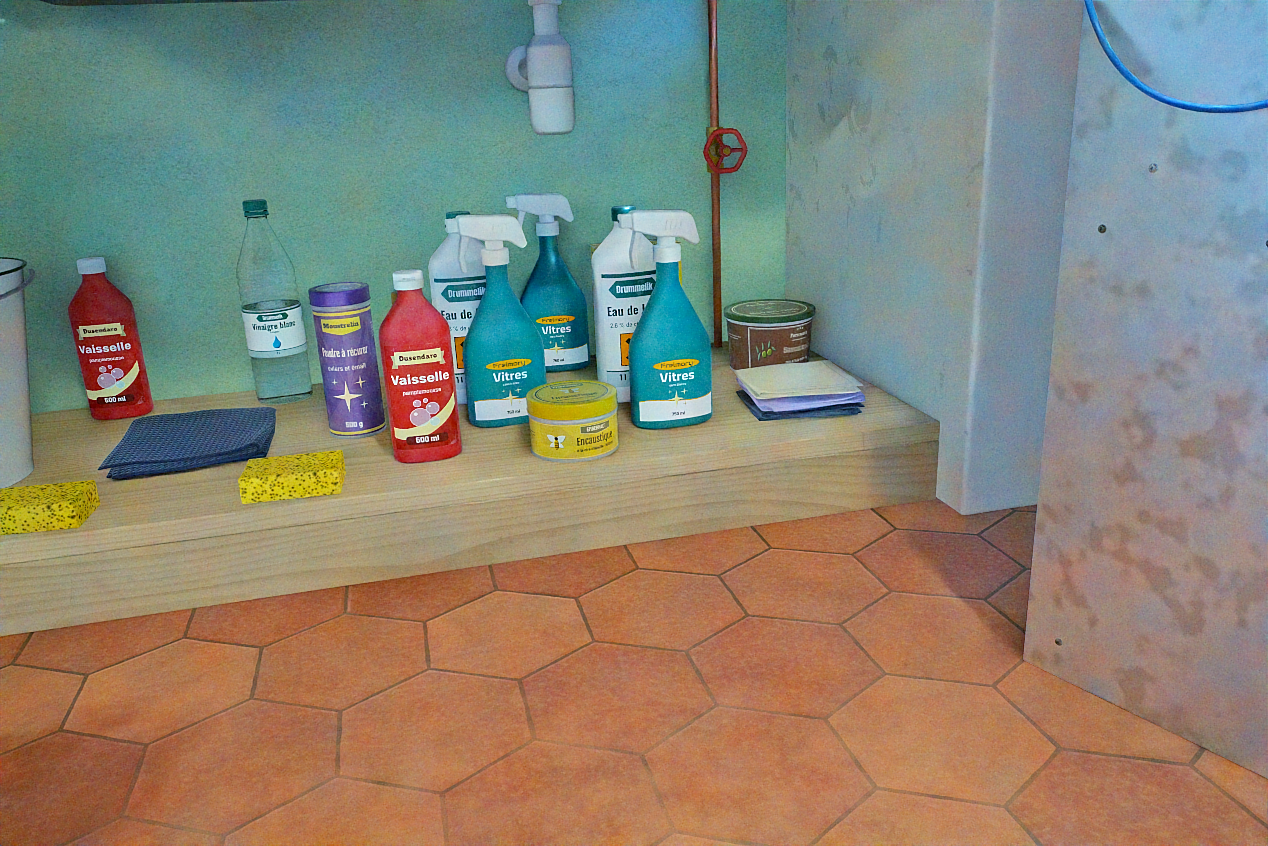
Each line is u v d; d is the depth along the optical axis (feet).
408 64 4.708
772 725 2.733
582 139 5.006
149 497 3.631
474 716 2.835
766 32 5.069
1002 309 3.735
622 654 3.114
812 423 4.095
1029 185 3.608
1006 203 3.607
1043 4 3.414
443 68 4.750
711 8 4.838
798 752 2.617
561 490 3.739
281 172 4.714
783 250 5.444
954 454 3.977
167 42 4.441
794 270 5.334
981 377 3.802
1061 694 2.810
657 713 2.810
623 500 3.809
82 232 4.586
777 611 3.327
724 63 5.064
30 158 4.447
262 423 4.263
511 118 4.893
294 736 2.782
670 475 3.827
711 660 3.059
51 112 4.414
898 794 2.446
